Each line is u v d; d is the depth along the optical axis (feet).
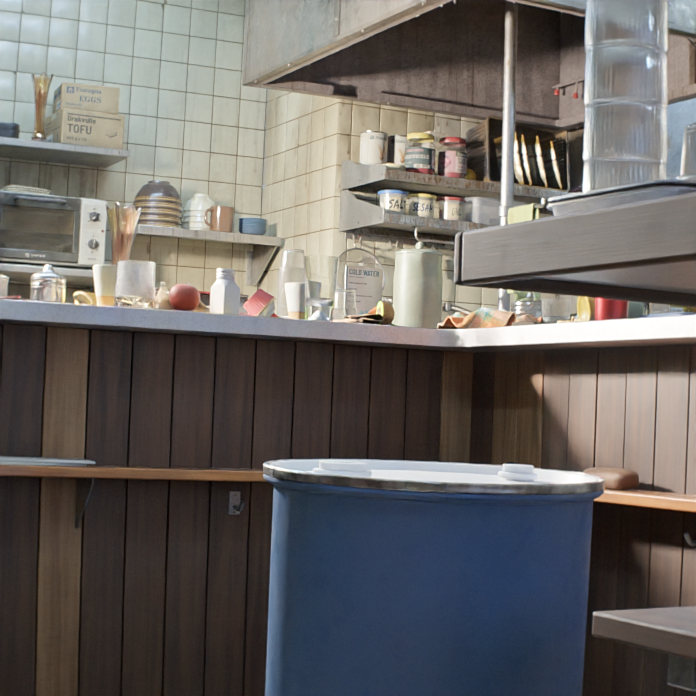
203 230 15.630
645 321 8.673
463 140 14.747
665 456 9.118
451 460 11.170
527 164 15.102
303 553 5.323
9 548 9.621
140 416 10.057
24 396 9.688
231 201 16.594
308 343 10.642
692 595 8.798
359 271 11.804
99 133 15.150
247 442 10.415
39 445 9.729
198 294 9.849
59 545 9.779
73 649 9.807
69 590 9.804
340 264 15.079
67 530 9.807
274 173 16.485
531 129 15.272
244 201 16.664
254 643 10.416
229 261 16.573
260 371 10.471
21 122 15.493
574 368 10.052
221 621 10.301
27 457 9.557
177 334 10.189
